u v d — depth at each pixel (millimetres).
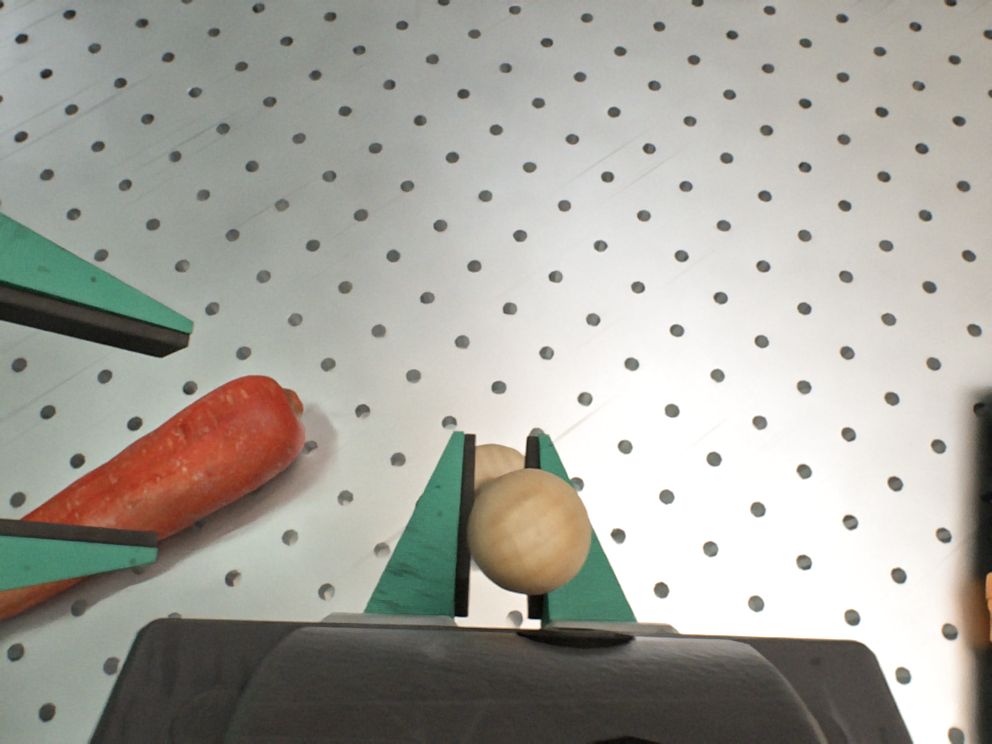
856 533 314
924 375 337
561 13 400
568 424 327
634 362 341
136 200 361
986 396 334
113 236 354
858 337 342
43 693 291
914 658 298
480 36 394
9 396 329
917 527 315
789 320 344
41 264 98
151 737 63
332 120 377
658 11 401
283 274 349
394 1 401
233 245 353
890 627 302
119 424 325
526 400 331
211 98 380
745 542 312
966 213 364
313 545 310
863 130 378
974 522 316
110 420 326
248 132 374
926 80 388
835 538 313
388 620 97
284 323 341
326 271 350
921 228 361
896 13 402
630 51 392
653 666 50
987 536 314
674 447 325
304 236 355
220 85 382
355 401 330
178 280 347
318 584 305
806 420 329
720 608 303
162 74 384
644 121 379
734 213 362
